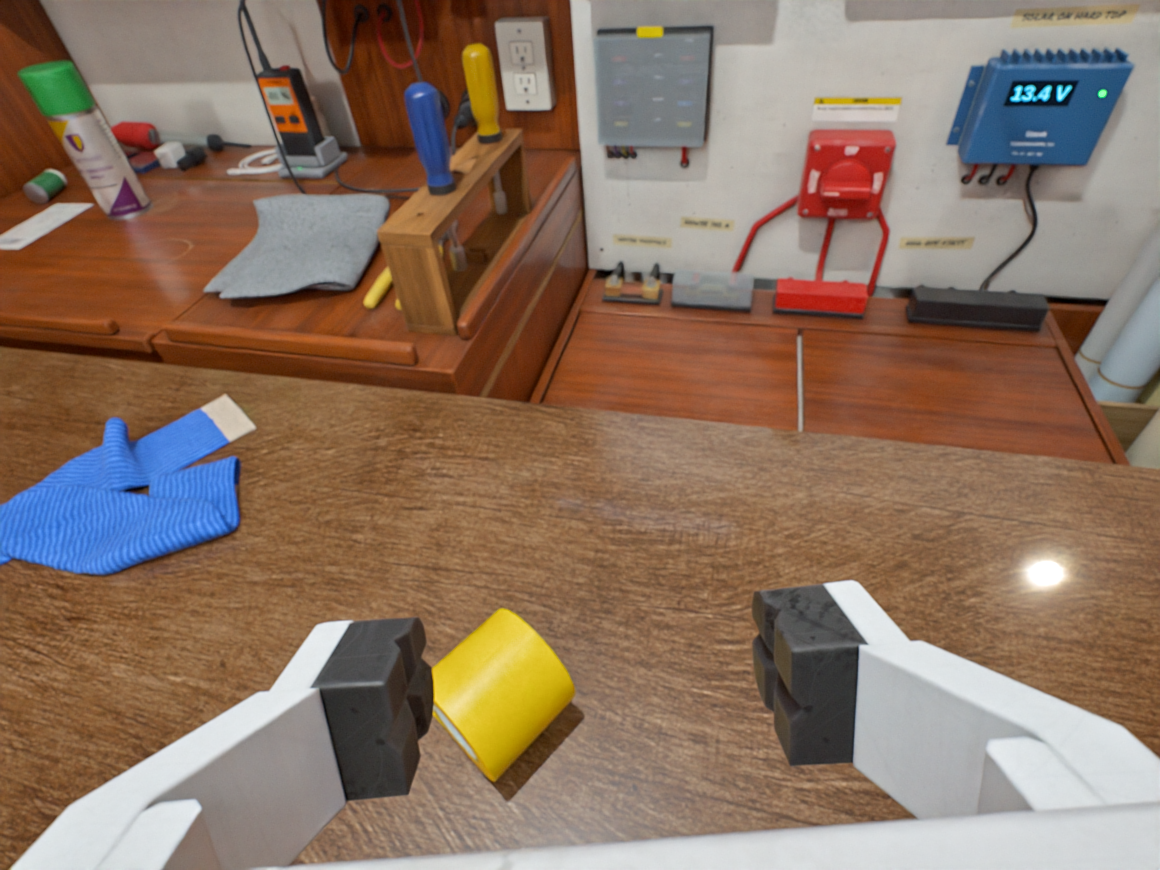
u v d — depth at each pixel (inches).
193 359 27.05
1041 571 14.91
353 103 41.29
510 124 39.81
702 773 12.22
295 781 2.86
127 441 19.54
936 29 29.33
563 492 17.77
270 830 2.76
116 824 2.21
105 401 22.42
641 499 17.39
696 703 13.21
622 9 31.76
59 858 2.09
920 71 30.61
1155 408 30.68
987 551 15.41
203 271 31.29
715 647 14.09
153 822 2.20
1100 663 13.23
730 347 35.42
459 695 11.25
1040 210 33.65
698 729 12.83
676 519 16.80
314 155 39.28
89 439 20.93
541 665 11.79
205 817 2.50
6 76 40.48
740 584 15.22
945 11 28.79
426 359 24.48
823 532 16.16
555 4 34.58
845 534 16.07
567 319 38.59
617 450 18.85
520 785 12.29
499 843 11.59
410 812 12.07
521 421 20.10
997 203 33.91
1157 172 31.18
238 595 15.99
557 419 20.05
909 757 2.79
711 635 14.31
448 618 15.09
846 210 34.17
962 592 14.65
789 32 30.77
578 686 13.66
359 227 30.60
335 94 41.55
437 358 24.48
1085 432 28.83
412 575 16.07
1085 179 32.14
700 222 38.60
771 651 3.40
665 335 36.70
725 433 19.06
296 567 16.50
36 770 13.13
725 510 16.90
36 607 16.14
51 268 32.77
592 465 18.46
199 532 16.93
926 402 31.03
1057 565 15.00
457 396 21.25
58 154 44.10
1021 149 30.48
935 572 15.09
